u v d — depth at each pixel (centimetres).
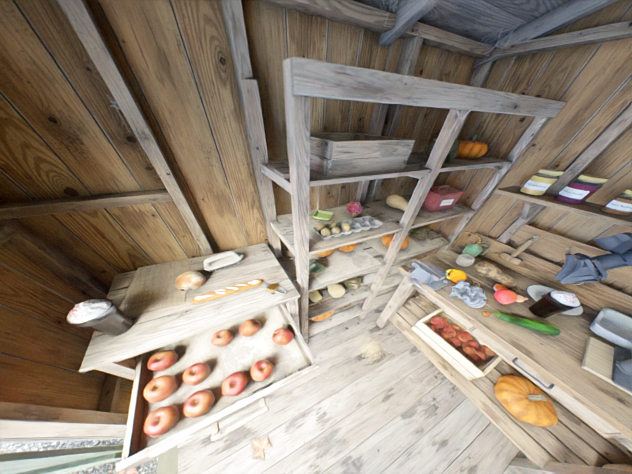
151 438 54.3
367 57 74.7
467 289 92.8
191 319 66.1
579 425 97.3
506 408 98.2
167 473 91.7
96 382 71.7
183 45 53.8
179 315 67.2
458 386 109.7
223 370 69.3
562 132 84.6
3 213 56.4
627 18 65.4
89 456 70.8
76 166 60.5
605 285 84.5
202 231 88.4
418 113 101.7
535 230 97.1
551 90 83.3
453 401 119.5
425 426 109.2
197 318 66.5
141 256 88.8
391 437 104.9
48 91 49.4
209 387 64.9
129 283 78.5
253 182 88.3
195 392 59.6
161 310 68.6
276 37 60.5
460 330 136.3
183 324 64.4
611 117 73.8
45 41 44.8
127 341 59.1
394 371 132.5
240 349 75.6
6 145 52.2
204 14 51.8
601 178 70.4
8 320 53.9
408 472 94.8
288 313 85.3
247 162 81.4
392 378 128.8
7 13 41.0
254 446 99.8
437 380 128.9
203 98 62.6
